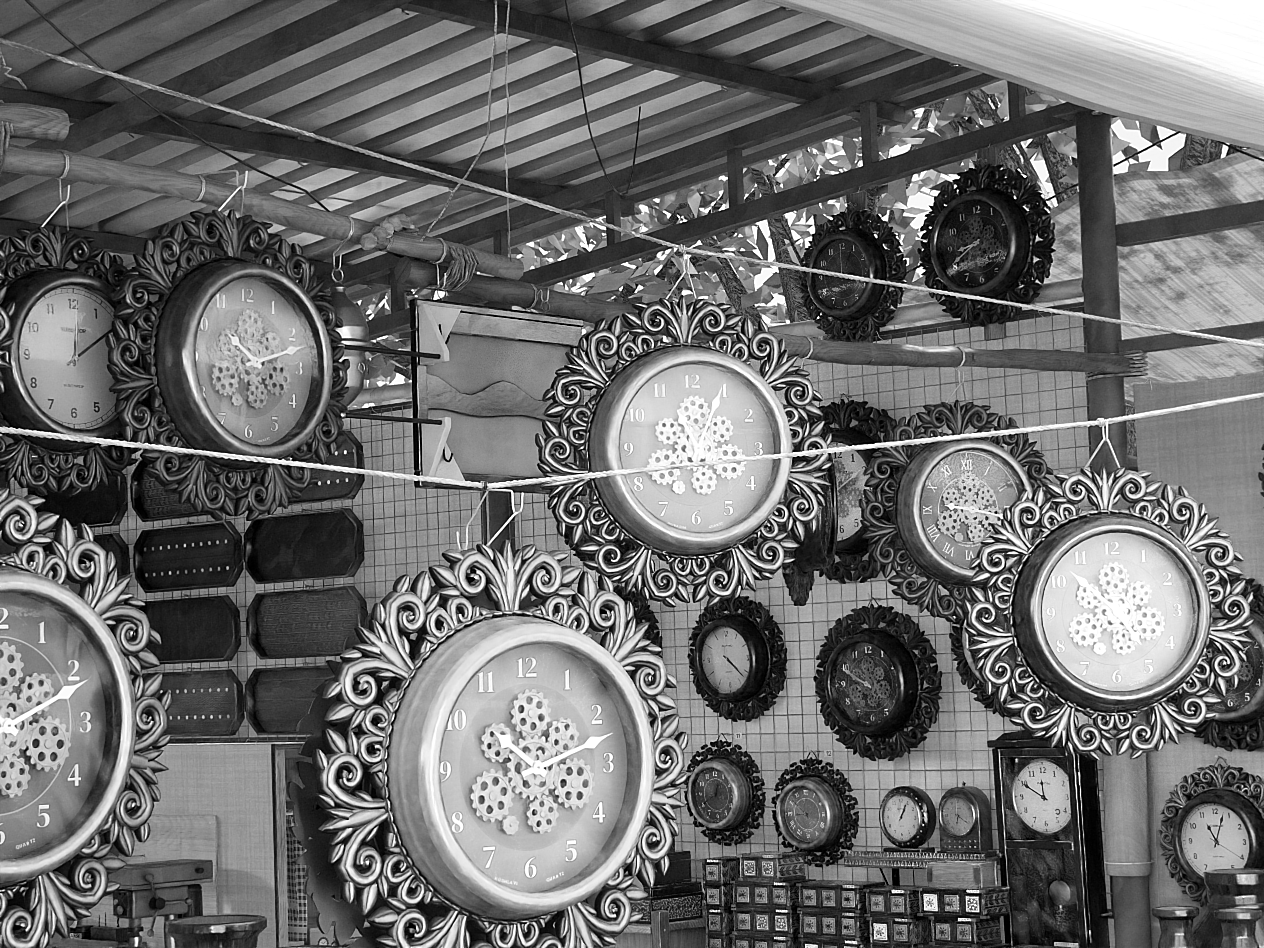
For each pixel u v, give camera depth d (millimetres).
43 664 2918
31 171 3784
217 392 3870
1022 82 4420
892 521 5478
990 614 3496
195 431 3828
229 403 3887
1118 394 6103
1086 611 3483
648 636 7126
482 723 3049
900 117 7106
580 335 4637
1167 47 3949
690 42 6470
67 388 3774
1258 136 4821
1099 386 6106
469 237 7704
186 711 8574
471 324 4430
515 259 4535
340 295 4239
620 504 3851
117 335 3771
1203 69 4135
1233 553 3521
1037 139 12193
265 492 3964
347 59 6246
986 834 6291
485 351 4464
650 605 7192
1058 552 3450
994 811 6368
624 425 3878
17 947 2899
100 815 2922
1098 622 3472
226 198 4044
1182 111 4584
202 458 3865
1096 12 3682
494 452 4461
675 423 3895
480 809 3028
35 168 3783
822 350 5182
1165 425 6058
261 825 8326
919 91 7021
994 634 3493
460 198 7622
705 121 7089
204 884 8491
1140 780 6024
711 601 3927
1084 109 6136
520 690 3087
